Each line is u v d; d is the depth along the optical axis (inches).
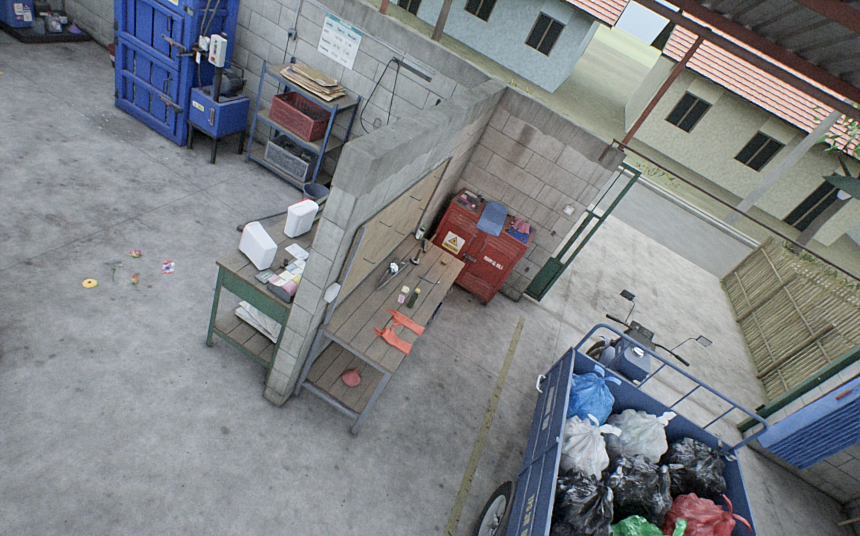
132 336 121.99
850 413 168.84
